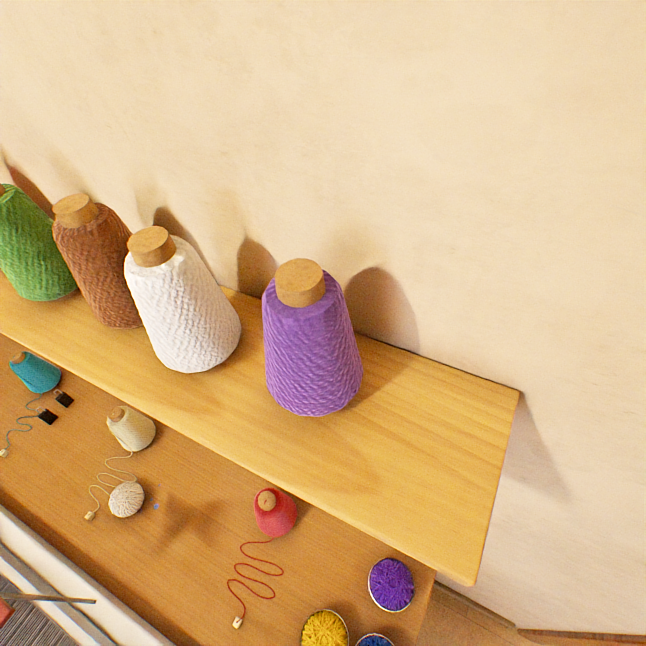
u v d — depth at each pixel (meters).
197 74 0.279
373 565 0.776
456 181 0.248
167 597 0.803
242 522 0.884
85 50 0.313
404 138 0.243
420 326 0.371
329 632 0.689
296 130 0.276
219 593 0.801
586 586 0.682
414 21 0.196
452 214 0.267
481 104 0.209
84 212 0.352
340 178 0.289
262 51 0.244
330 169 0.287
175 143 0.343
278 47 0.238
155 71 0.295
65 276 0.467
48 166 0.480
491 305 0.310
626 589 0.607
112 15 0.276
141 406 0.391
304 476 0.335
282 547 0.846
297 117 0.268
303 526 0.869
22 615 0.753
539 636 1.139
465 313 0.330
